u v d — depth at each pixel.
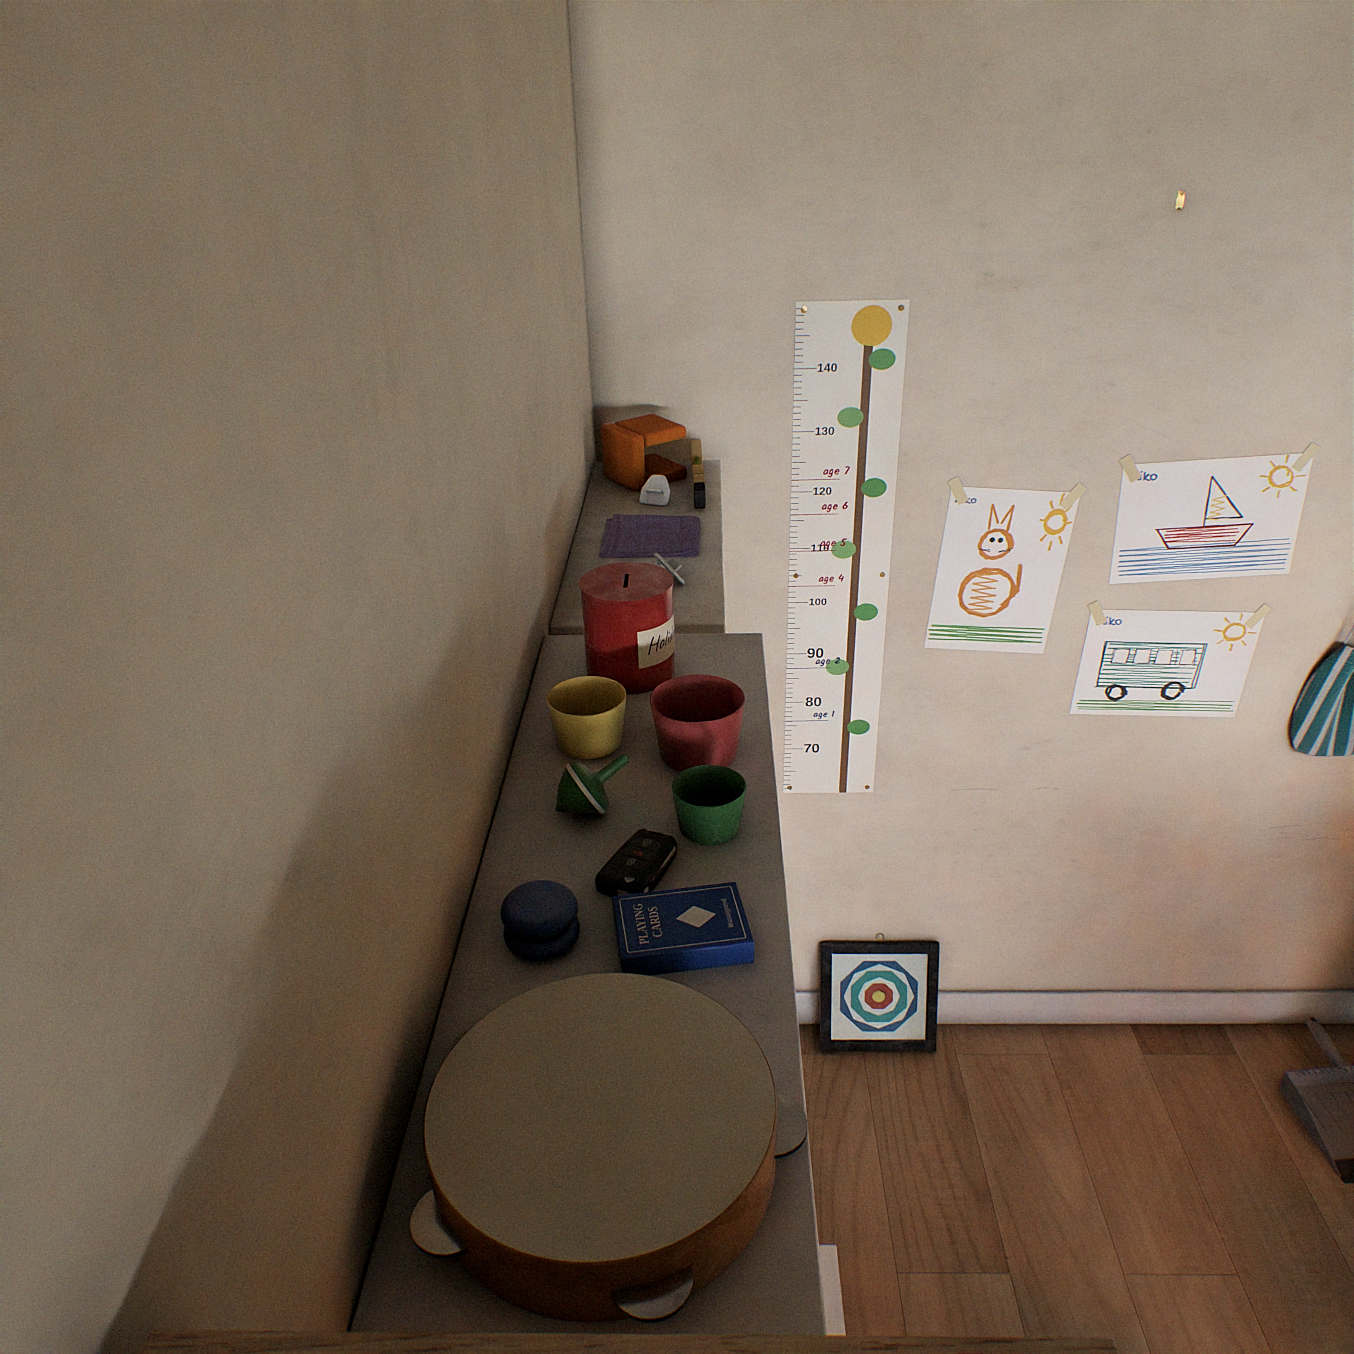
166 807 0.382
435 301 0.761
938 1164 2.097
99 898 0.340
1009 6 1.488
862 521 1.849
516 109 1.087
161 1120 0.376
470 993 0.758
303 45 0.518
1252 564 1.871
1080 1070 2.280
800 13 1.497
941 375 1.730
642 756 1.008
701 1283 0.571
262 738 0.463
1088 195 1.600
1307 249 1.629
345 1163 0.561
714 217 1.625
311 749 0.519
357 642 0.587
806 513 1.845
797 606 1.928
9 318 0.299
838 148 1.577
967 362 1.719
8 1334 0.294
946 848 2.178
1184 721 2.025
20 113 0.305
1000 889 2.226
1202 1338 1.806
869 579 1.900
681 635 1.214
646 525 1.511
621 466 1.644
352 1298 0.569
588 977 0.702
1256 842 2.155
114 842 0.348
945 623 1.938
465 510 0.846
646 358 1.727
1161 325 1.686
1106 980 2.339
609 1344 0.332
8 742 0.297
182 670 0.394
